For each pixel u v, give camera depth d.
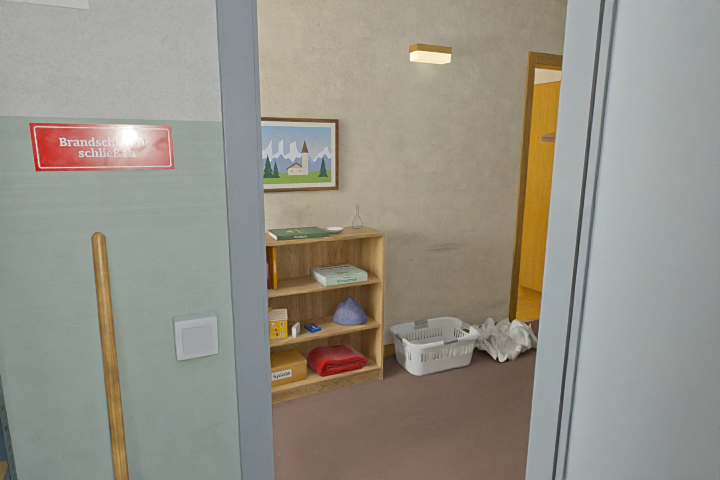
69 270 0.847
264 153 2.685
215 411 1.019
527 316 4.131
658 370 1.249
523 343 3.385
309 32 2.687
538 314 4.181
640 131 1.237
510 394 2.828
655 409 1.266
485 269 3.609
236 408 1.039
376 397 2.787
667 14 1.152
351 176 2.970
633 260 1.285
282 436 2.408
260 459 1.074
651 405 1.275
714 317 1.116
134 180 0.866
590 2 1.367
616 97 1.289
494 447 2.329
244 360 1.012
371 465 2.193
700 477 1.176
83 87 0.805
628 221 1.289
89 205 0.841
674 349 1.207
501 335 3.421
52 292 0.842
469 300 3.597
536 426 1.703
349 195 2.989
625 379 1.337
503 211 3.579
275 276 2.624
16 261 0.809
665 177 1.190
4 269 0.804
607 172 1.332
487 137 3.381
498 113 3.384
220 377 1.009
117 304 0.893
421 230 3.282
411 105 3.062
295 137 2.746
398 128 3.052
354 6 2.773
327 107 2.817
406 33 2.951
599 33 1.347
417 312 3.401
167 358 0.953
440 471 2.155
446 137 3.228
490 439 2.393
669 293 1.206
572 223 1.489
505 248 3.659
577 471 1.518
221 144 0.921
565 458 1.602
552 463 1.650
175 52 0.856
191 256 0.936
